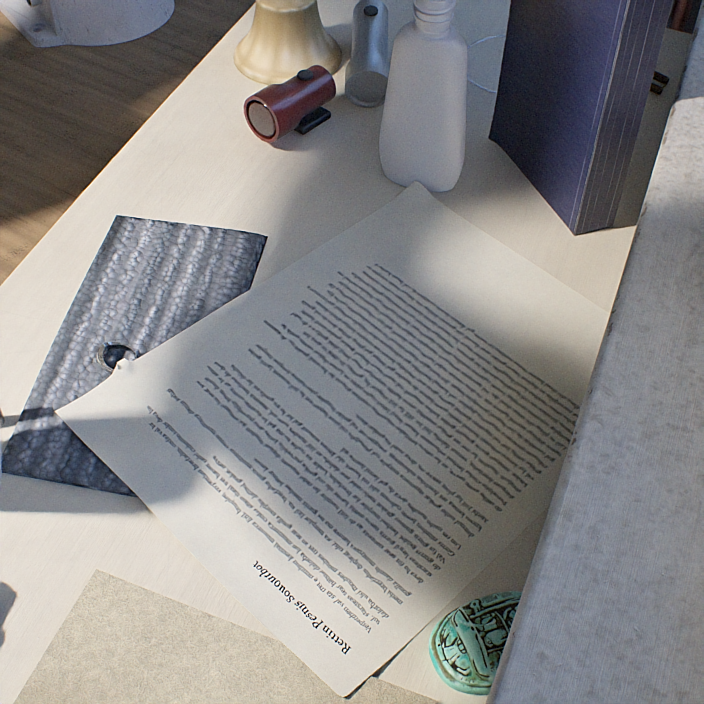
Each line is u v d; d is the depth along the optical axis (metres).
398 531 0.496
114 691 0.435
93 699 0.433
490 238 0.637
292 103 0.673
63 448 0.520
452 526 0.498
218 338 0.574
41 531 0.491
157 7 1.026
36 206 0.846
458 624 0.447
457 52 0.590
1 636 0.454
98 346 0.567
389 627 0.461
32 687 0.435
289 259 0.622
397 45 0.600
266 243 0.631
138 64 0.989
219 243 0.624
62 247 0.625
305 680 0.441
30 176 0.872
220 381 0.554
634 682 0.347
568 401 0.552
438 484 0.514
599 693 0.344
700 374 0.441
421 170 0.653
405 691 0.439
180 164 0.681
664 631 0.360
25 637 0.454
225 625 0.458
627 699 0.343
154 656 0.447
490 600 0.454
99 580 0.471
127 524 0.495
